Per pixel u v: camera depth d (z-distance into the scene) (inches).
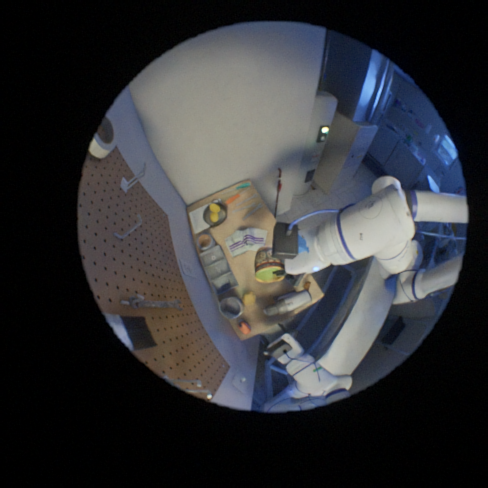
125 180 8.84
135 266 7.42
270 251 16.15
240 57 14.24
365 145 58.19
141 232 10.36
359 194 87.71
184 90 15.23
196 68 12.56
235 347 17.35
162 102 14.42
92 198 3.81
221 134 27.93
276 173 49.52
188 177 31.93
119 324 2.28
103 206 5.14
